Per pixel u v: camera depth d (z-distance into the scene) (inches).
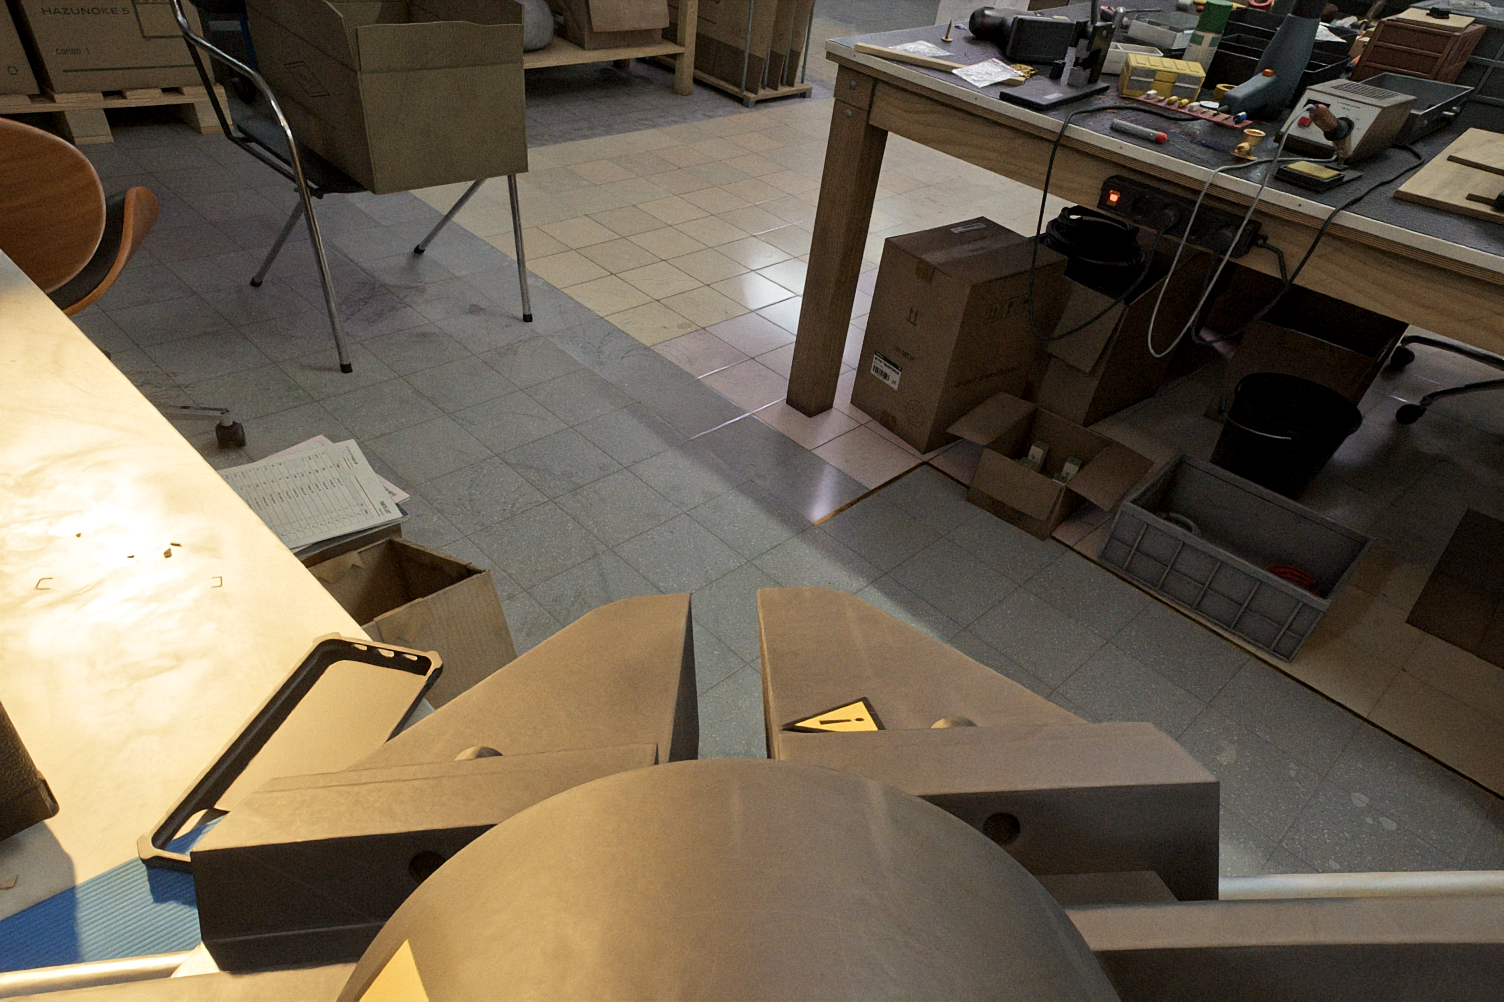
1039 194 156.48
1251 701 72.11
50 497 28.39
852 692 4.53
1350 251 58.56
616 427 90.35
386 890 3.03
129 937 19.01
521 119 87.62
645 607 6.04
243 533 28.11
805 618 5.66
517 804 3.11
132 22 122.01
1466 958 2.70
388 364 94.05
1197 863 3.11
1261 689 73.23
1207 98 74.67
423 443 84.76
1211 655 75.47
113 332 92.38
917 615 74.92
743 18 172.88
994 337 89.16
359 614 52.92
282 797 3.27
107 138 125.30
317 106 83.67
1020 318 90.10
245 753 22.24
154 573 26.52
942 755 3.29
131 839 20.67
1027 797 3.05
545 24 155.68
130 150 124.77
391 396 89.84
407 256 112.53
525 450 85.76
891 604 75.55
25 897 19.61
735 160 152.66
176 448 30.76
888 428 95.55
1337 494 95.81
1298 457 87.30
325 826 3.06
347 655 24.81
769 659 5.00
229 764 21.97
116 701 23.24
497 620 46.72
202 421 83.44
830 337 90.61
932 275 85.20
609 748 3.48
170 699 23.43
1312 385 92.48
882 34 80.35
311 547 51.83
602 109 163.96
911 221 141.11
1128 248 97.48
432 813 3.09
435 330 100.24
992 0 200.68
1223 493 85.00
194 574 26.65
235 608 25.85
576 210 129.41
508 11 84.25
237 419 84.24
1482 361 112.75
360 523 53.47
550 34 157.57
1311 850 62.51
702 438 90.64
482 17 87.04
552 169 139.82
